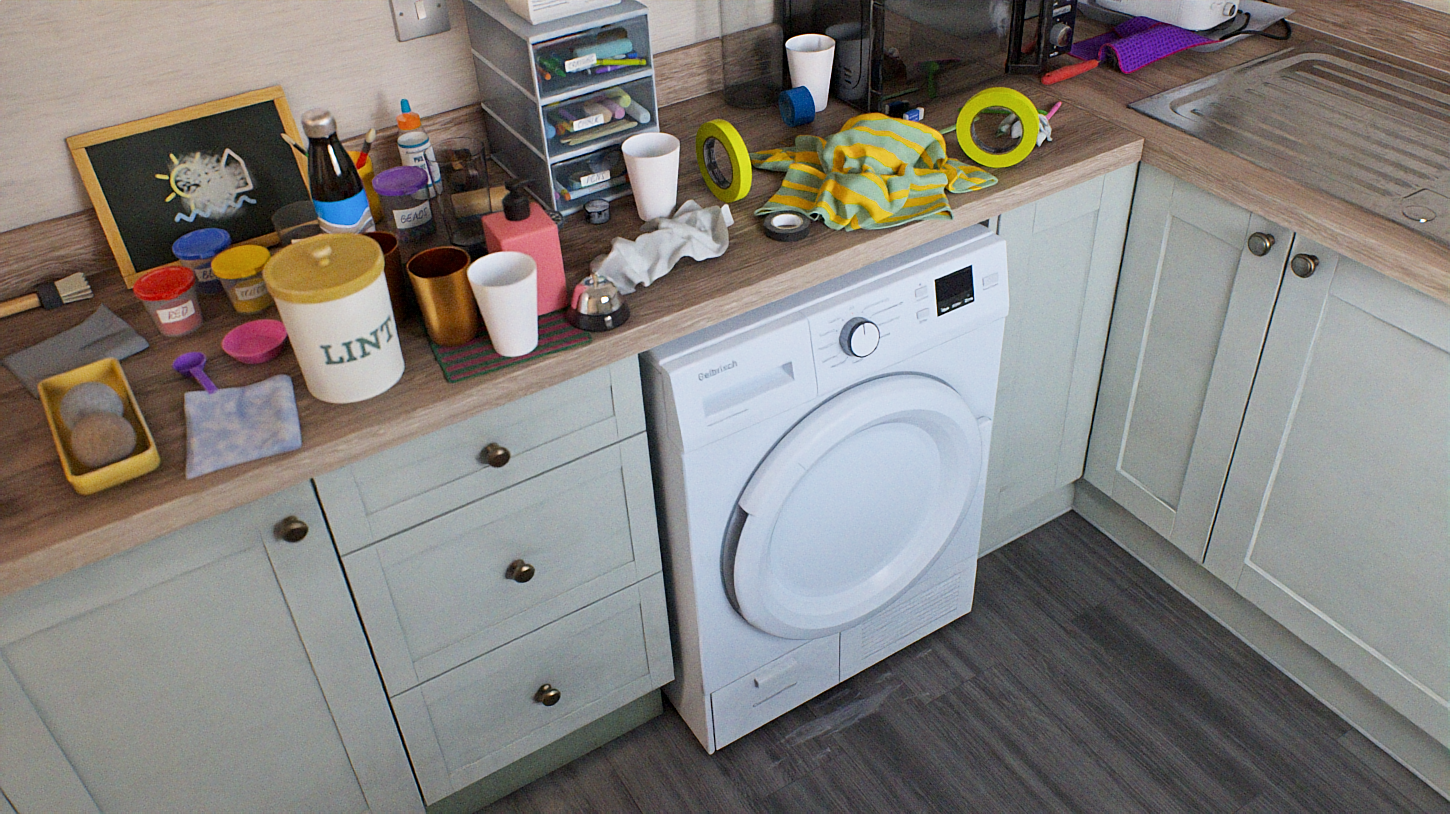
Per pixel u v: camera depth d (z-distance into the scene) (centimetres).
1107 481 233.1
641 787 204.4
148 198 168.7
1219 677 216.9
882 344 175.4
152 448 134.8
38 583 128.1
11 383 151.8
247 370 151.5
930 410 182.1
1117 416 223.8
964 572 221.2
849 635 211.1
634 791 203.9
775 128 201.1
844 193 170.9
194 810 159.4
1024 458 225.7
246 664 151.6
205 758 155.9
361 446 141.3
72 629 135.8
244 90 173.6
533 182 150.5
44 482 135.6
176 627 143.2
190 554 138.7
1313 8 222.8
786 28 212.7
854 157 177.5
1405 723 197.0
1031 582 237.8
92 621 136.7
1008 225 187.4
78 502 132.5
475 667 173.8
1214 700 212.9
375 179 172.4
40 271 169.4
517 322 146.8
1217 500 209.1
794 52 198.5
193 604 142.8
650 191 173.0
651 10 202.4
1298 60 213.8
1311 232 170.9
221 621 146.2
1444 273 155.8
